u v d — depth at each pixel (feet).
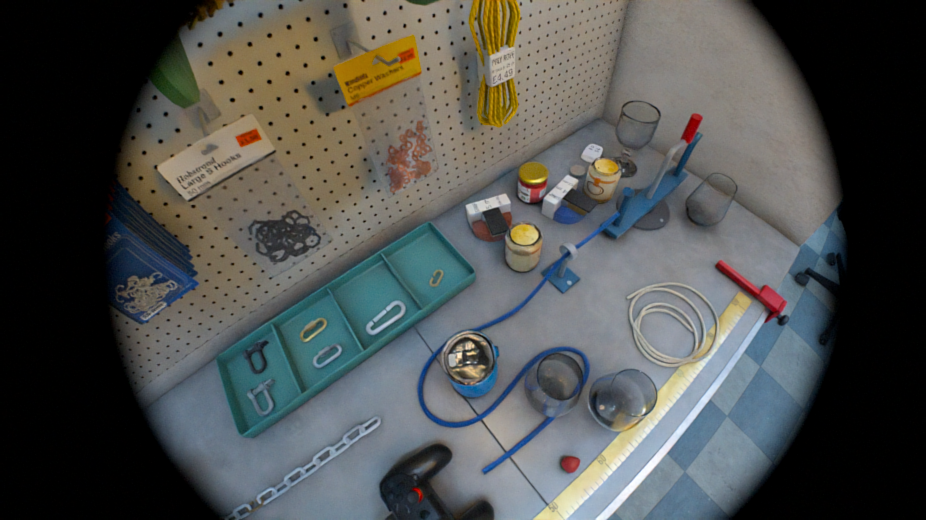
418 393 1.730
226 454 1.587
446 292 1.962
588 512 1.375
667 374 1.703
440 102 1.827
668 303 1.937
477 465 1.533
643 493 3.472
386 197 2.038
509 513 1.403
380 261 2.232
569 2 1.895
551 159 2.737
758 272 1.998
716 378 1.661
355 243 2.125
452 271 2.158
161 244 1.128
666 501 3.385
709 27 1.871
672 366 1.712
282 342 1.900
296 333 1.978
